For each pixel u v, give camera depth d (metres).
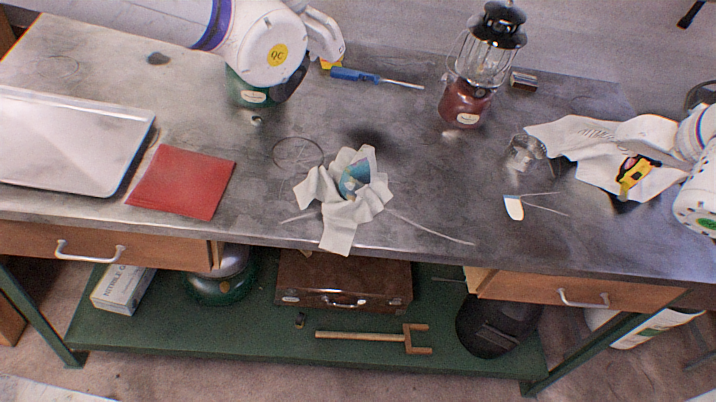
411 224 0.964
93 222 0.849
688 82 1.491
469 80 1.104
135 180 0.911
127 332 1.412
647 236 1.066
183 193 0.903
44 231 0.894
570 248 1.000
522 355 1.597
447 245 0.946
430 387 1.674
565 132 1.239
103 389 1.483
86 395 0.766
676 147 0.807
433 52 1.411
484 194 1.059
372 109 1.184
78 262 1.740
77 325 1.399
